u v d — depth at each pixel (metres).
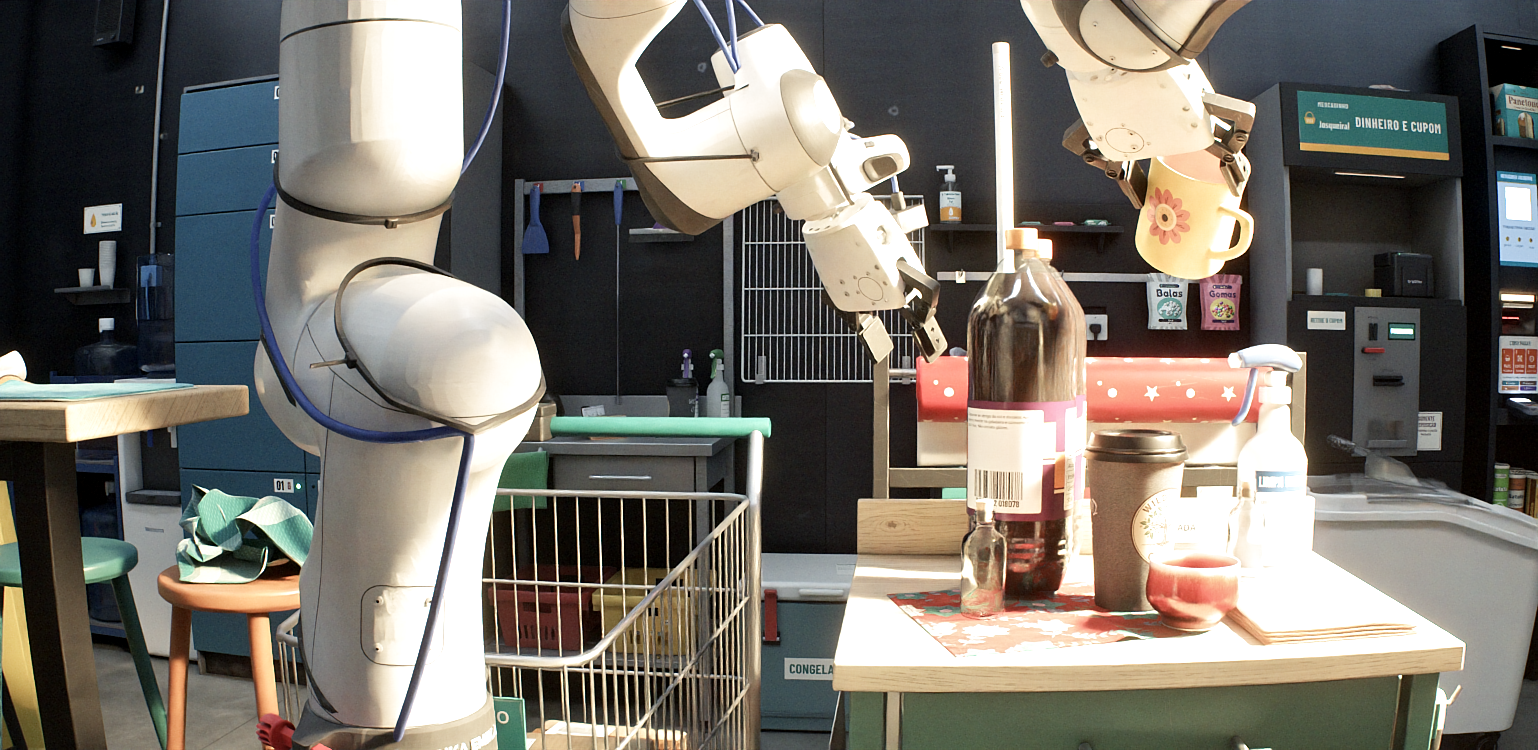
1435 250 3.172
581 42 0.876
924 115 3.540
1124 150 0.892
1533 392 3.112
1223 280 3.370
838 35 3.553
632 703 3.444
